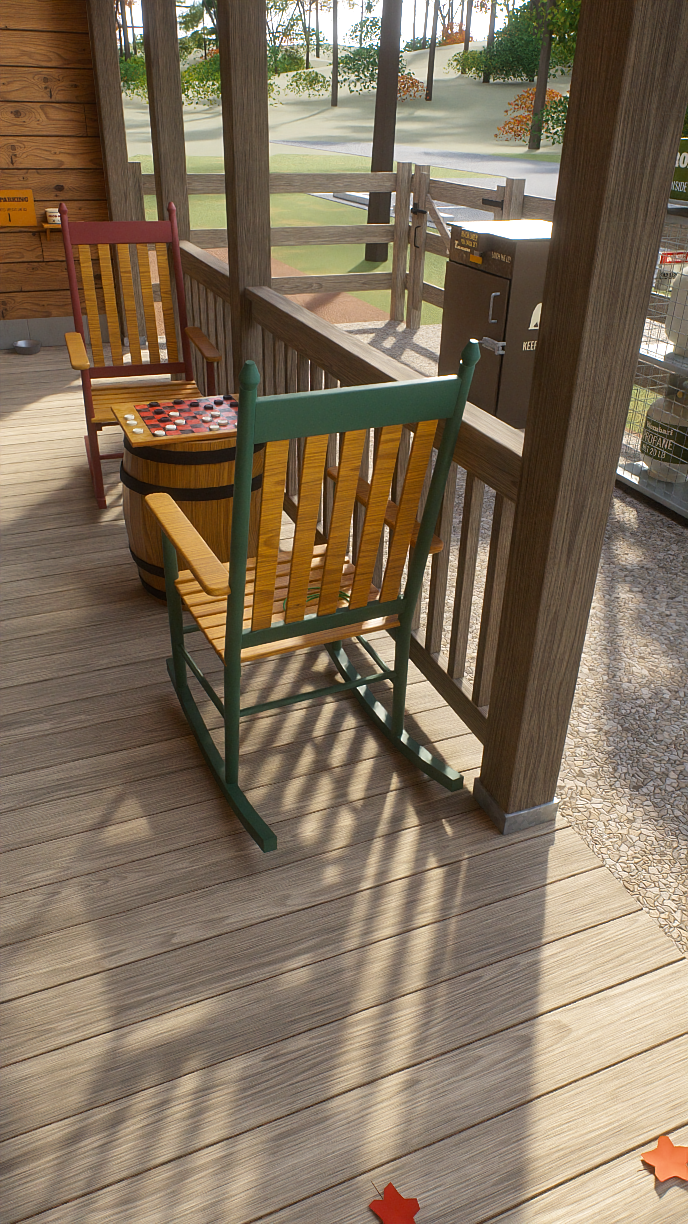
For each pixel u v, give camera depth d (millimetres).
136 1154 1483
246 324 3522
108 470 4196
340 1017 1716
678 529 3754
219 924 1901
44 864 2039
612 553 3536
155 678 2702
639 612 3125
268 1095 1576
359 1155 1491
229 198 3344
